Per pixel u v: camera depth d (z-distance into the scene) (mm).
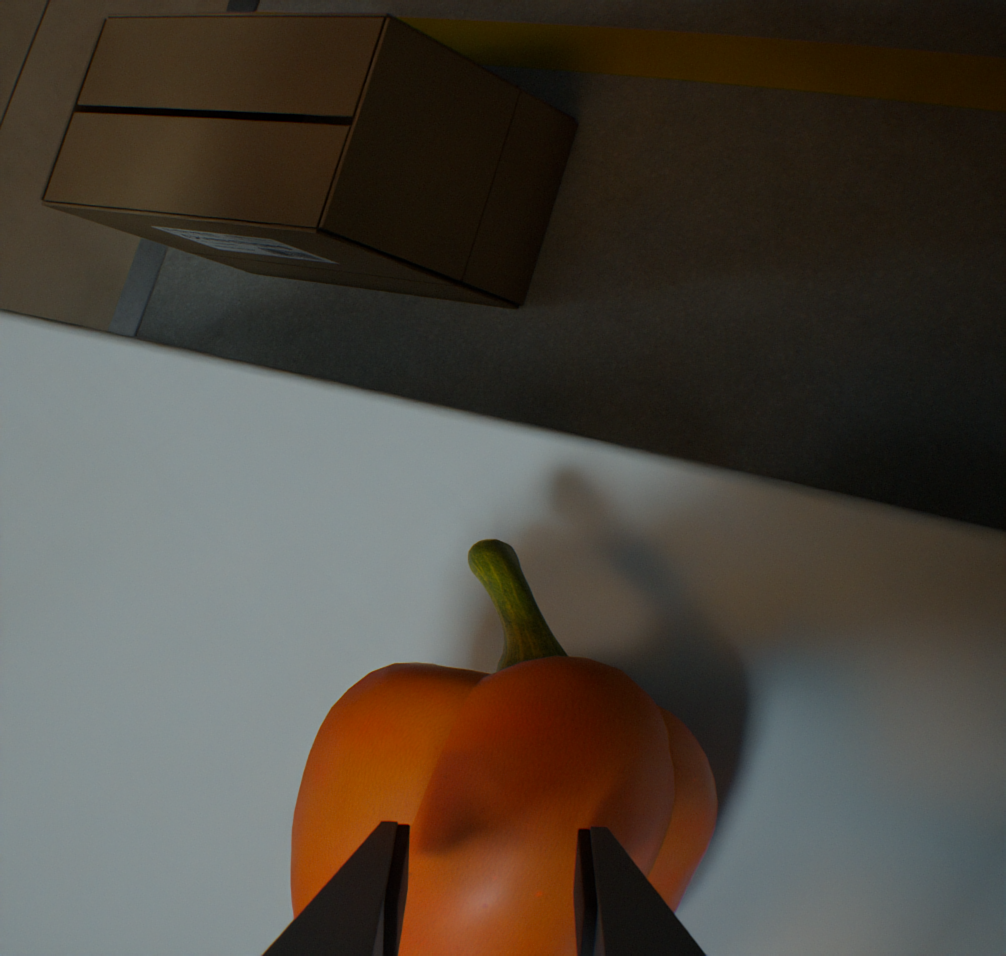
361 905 246
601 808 284
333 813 305
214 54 1317
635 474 365
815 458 1234
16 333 495
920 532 323
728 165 1325
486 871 285
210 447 440
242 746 415
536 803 283
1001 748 304
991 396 1159
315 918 241
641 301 1351
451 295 1424
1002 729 304
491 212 1357
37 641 465
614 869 258
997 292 1170
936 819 308
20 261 1818
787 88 1304
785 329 1269
